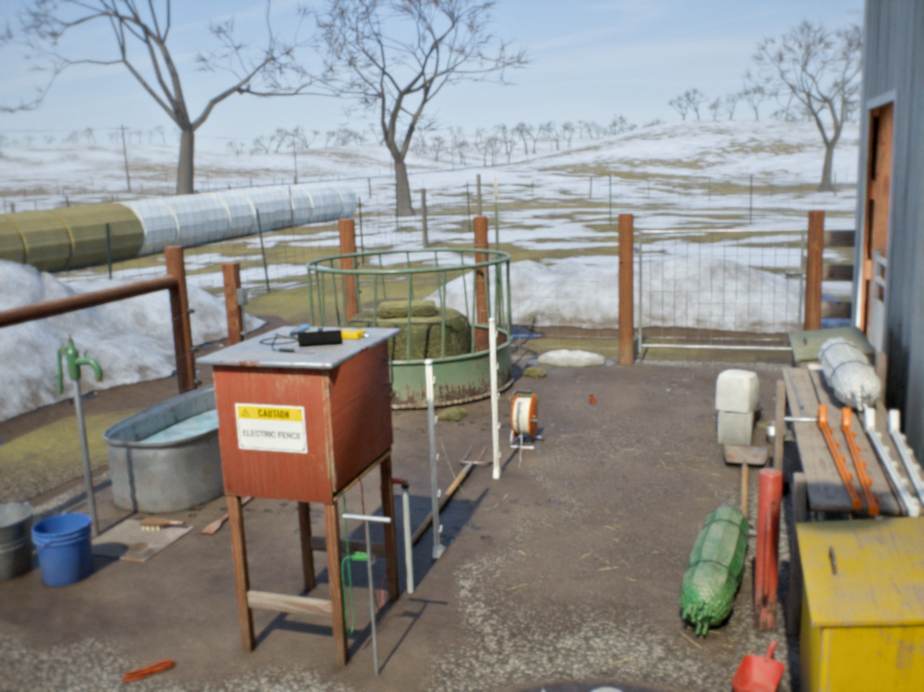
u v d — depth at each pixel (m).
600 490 4.659
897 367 5.165
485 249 7.732
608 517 4.300
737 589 3.524
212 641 3.279
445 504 4.547
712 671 2.965
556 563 3.824
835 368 4.038
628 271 7.378
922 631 2.161
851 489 2.917
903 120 5.100
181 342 5.671
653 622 3.299
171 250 5.553
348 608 3.497
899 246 5.188
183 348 5.681
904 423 4.916
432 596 3.568
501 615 3.398
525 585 3.634
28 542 3.902
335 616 3.050
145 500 4.559
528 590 3.590
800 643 2.872
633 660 3.053
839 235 6.875
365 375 3.156
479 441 5.574
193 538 4.233
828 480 3.081
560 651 3.129
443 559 3.906
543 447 5.409
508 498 4.599
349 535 4.211
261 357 2.949
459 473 5.004
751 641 3.139
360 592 3.625
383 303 7.105
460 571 3.786
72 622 3.455
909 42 4.980
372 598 2.959
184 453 4.543
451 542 4.080
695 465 4.970
